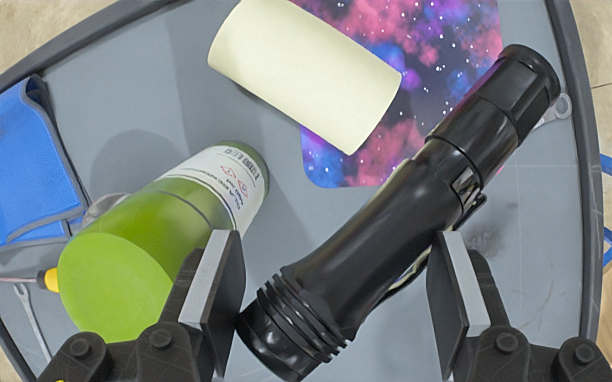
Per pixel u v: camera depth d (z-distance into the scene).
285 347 0.101
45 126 0.330
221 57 0.256
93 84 0.324
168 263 0.145
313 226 0.344
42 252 0.378
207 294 0.093
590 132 0.284
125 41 0.312
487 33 0.288
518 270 0.341
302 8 0.295
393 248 0.107
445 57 0.297
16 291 0.393
